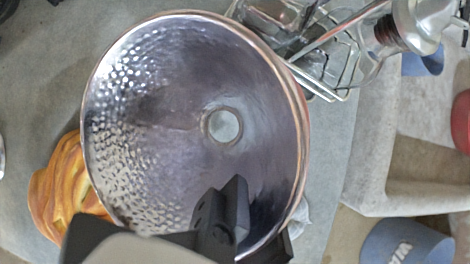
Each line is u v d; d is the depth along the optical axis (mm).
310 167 267
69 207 187
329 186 272
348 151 274
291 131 94
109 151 132
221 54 112
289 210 93
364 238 1217
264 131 125
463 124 530
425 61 502
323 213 273
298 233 257
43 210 182
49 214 178
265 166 122
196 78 141
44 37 210
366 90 425
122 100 131
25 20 202
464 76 616
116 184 130
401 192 404
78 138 199
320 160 268
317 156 267
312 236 273
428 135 583
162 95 145
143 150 146
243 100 140
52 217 179
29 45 206
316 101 264
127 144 140
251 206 118
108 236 57
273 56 88
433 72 465
